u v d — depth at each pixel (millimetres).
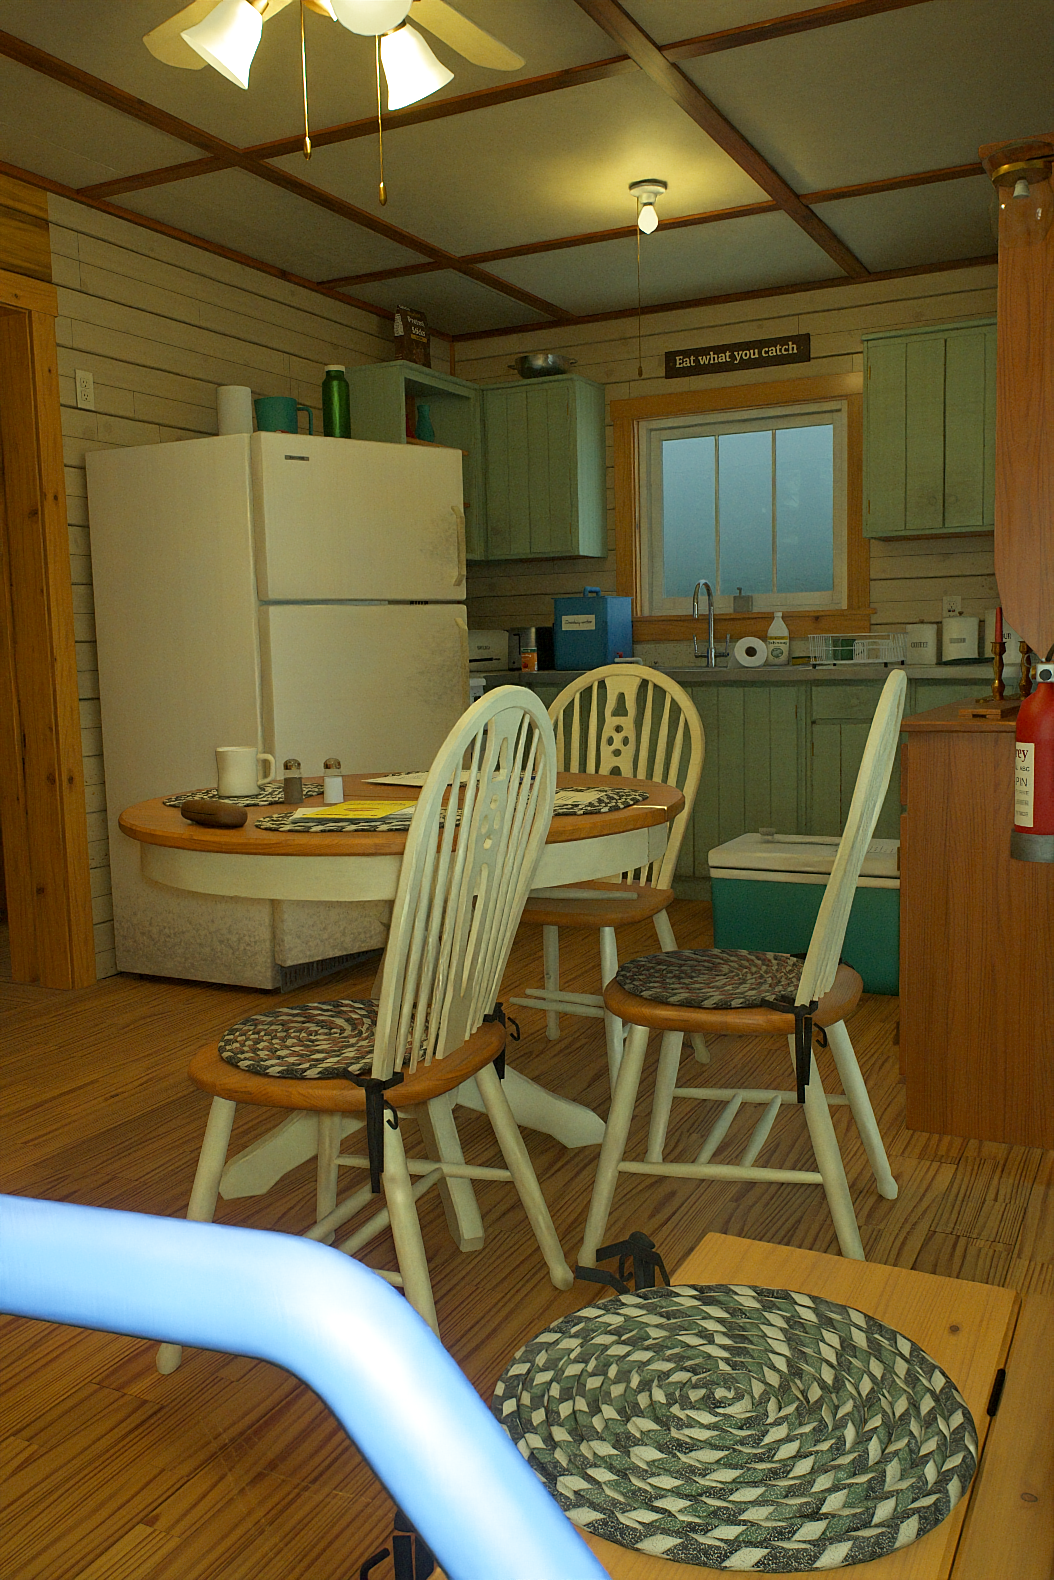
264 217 4275
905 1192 2440
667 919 3109
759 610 5568
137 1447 1717
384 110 3444
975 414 4687
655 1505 874
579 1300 2070
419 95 2311
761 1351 1055
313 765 3851
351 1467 1664
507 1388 1011
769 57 3189
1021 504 2530
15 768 4094
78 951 4067
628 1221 2347
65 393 3983
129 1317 238
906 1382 1011
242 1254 235
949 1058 2689
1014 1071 2633
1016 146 2260
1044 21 3037
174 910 4028
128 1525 1564
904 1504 871
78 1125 2896
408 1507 222
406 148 3709
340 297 5187
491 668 5771
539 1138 2751
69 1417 1789
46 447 3900
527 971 4150
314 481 3788
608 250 4730
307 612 3805
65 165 3775
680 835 3092
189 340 4462
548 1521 224
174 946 4044
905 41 3122
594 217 4356
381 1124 1727
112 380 4152
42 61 3076
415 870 1633
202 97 3334
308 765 3841
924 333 4752
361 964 4298
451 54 3127
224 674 3838
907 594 5204
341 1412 225
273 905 3859
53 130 3523
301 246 4594
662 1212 2381
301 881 2060
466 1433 225
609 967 2862
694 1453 929
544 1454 930
